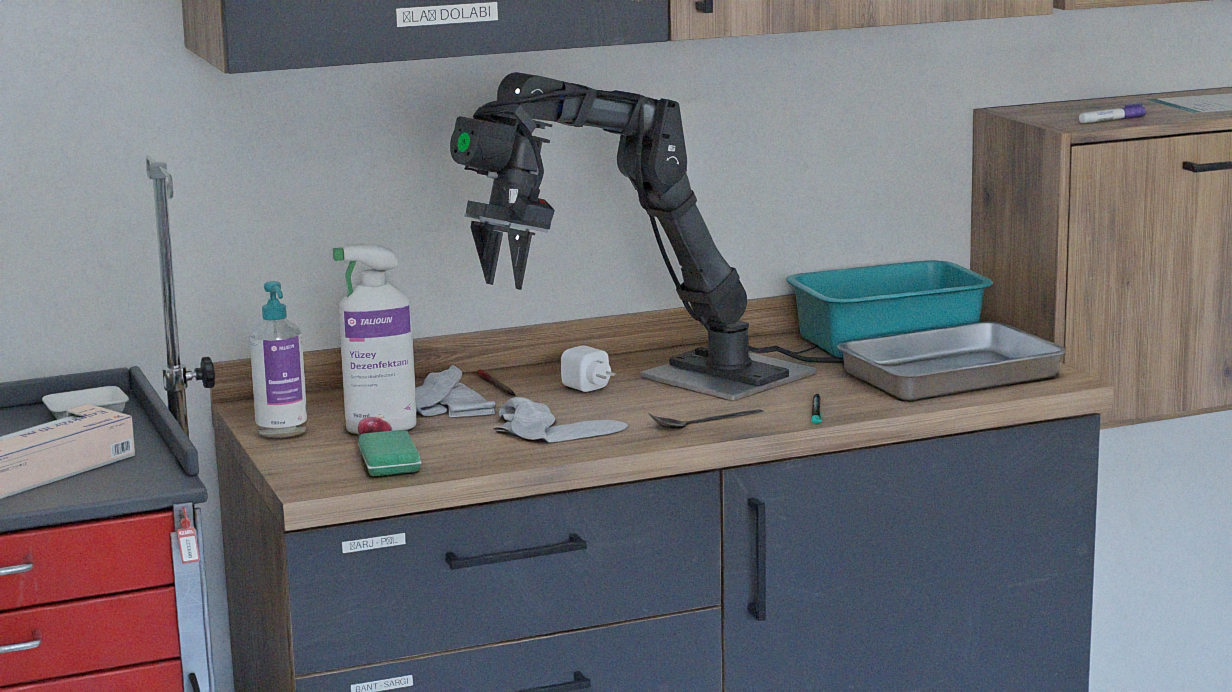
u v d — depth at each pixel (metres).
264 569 2.963
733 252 3.483
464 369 3.346
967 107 3.573
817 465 3.066
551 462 2.918
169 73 3.092
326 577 2.839
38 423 2.983
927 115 3.550
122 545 2.687
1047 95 3.623
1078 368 3.449
